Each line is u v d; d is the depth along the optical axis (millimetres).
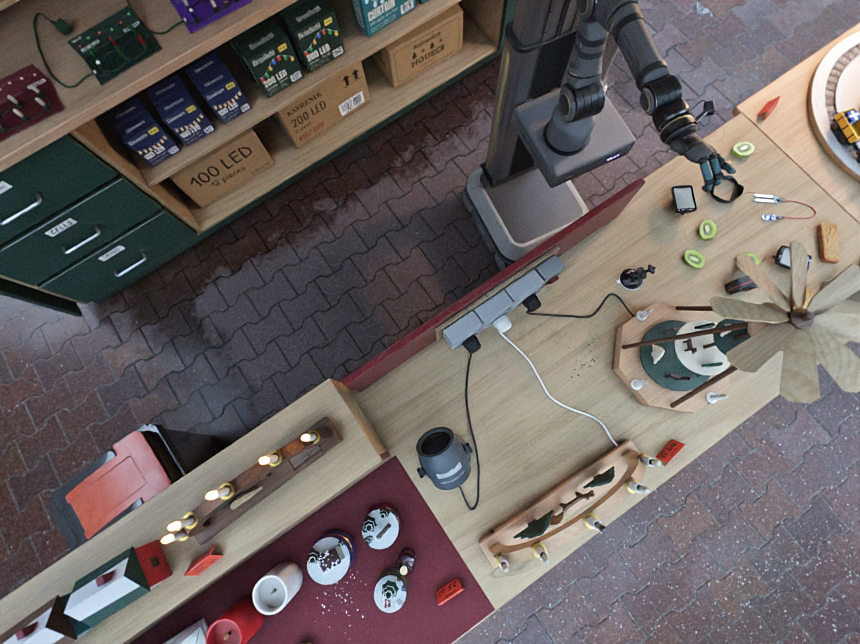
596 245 1157
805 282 693
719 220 1156
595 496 993
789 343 670
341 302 2059
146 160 1668
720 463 1813
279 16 1646
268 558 1017
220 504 747
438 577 990
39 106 1300
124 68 1317
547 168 1394
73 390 2025
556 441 1047
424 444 942
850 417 1830
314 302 2065
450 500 1029
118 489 1422
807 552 1722
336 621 980
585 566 1750
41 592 887
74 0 1393
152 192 1710
